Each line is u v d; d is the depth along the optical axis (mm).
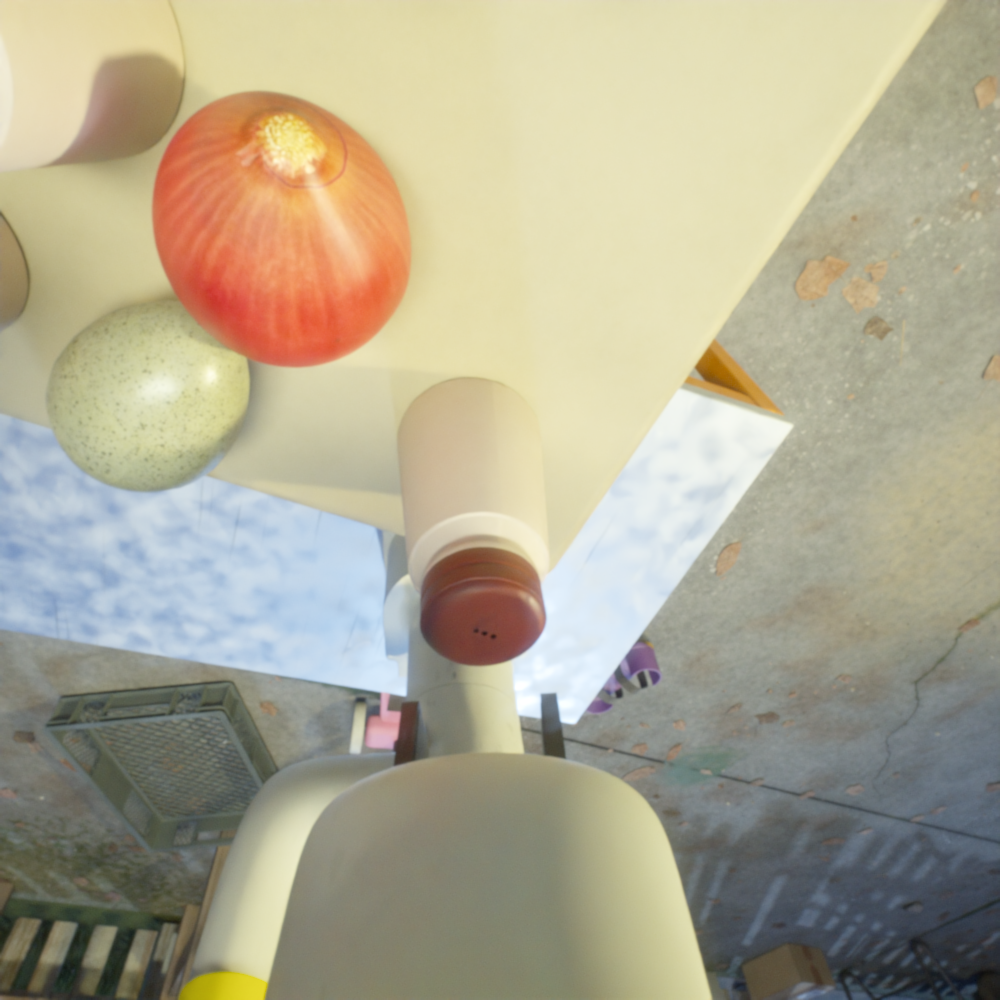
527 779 113
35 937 2265
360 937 94
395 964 89
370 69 188
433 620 180
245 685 1479
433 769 117
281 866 326
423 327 237
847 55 192
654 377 256
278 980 99
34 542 537
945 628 1497
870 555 1331
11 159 135
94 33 142
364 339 184
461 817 106
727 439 512
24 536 532
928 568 1366
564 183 210
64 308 225
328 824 117
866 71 195
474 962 88
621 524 562
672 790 1901
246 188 141
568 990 85
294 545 555
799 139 206
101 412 189
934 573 1377
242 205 143
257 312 160
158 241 160
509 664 455
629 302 236
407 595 497
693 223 220
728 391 521
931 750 1843
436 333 239
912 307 995
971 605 1450
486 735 384
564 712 734
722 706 1643
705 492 545
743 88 196
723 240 224
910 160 864
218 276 154
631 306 237
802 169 211
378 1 178
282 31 181
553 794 111
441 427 228
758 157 208
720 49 189
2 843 1869
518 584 177
